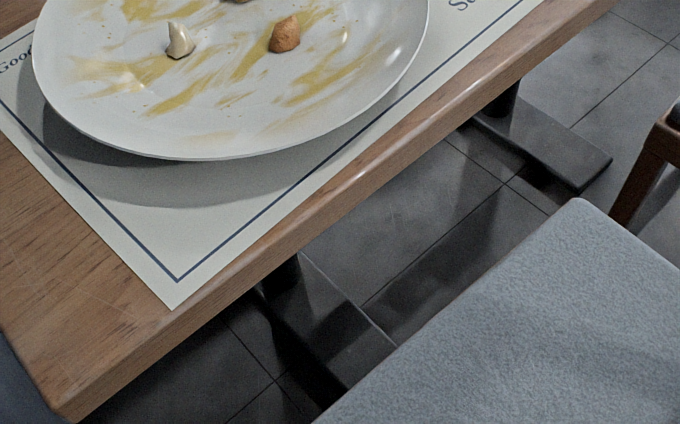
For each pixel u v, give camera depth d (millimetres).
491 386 576
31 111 409
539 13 440
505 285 633
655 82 1412
